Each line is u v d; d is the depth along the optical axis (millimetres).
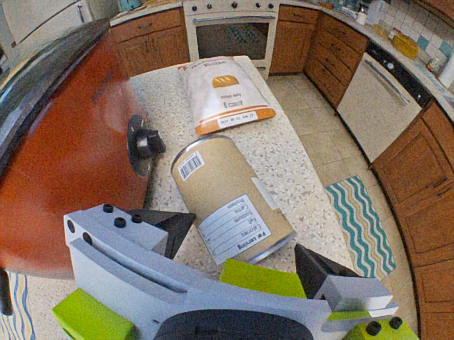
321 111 1608
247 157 240
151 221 92
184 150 157
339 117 1566
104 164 116
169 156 239
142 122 190
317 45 1414
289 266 171
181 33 1160
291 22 1239
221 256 123
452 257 415
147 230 77
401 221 906
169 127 266
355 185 1207
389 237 983
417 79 602
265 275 54
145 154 175
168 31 1110
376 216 1073
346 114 1363
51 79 54
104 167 116
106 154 117
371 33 778
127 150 150
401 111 802
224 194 135
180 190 160
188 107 288
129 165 154
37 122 53
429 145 636
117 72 132
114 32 940
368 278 75
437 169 595
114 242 57
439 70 624
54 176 69
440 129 535
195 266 171
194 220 143
